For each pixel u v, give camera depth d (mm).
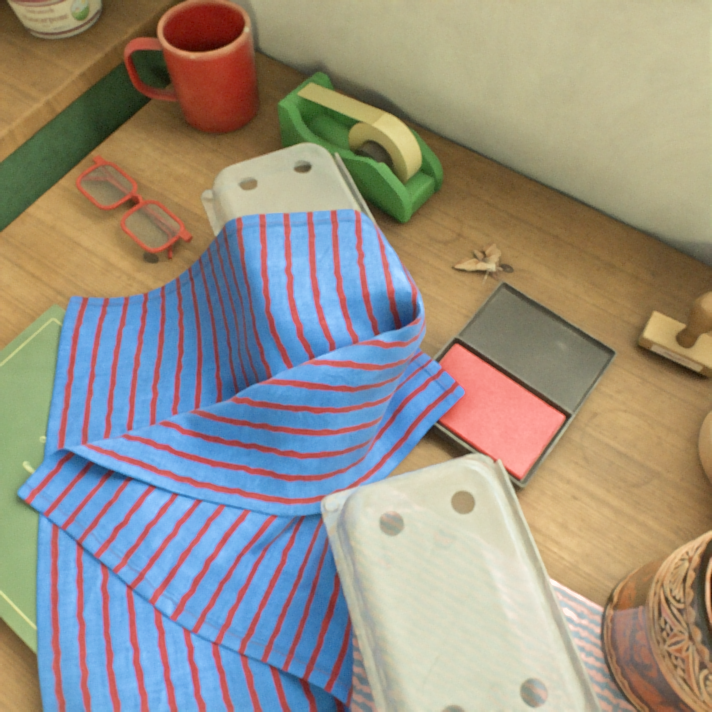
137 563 438
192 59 572
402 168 574
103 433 483
